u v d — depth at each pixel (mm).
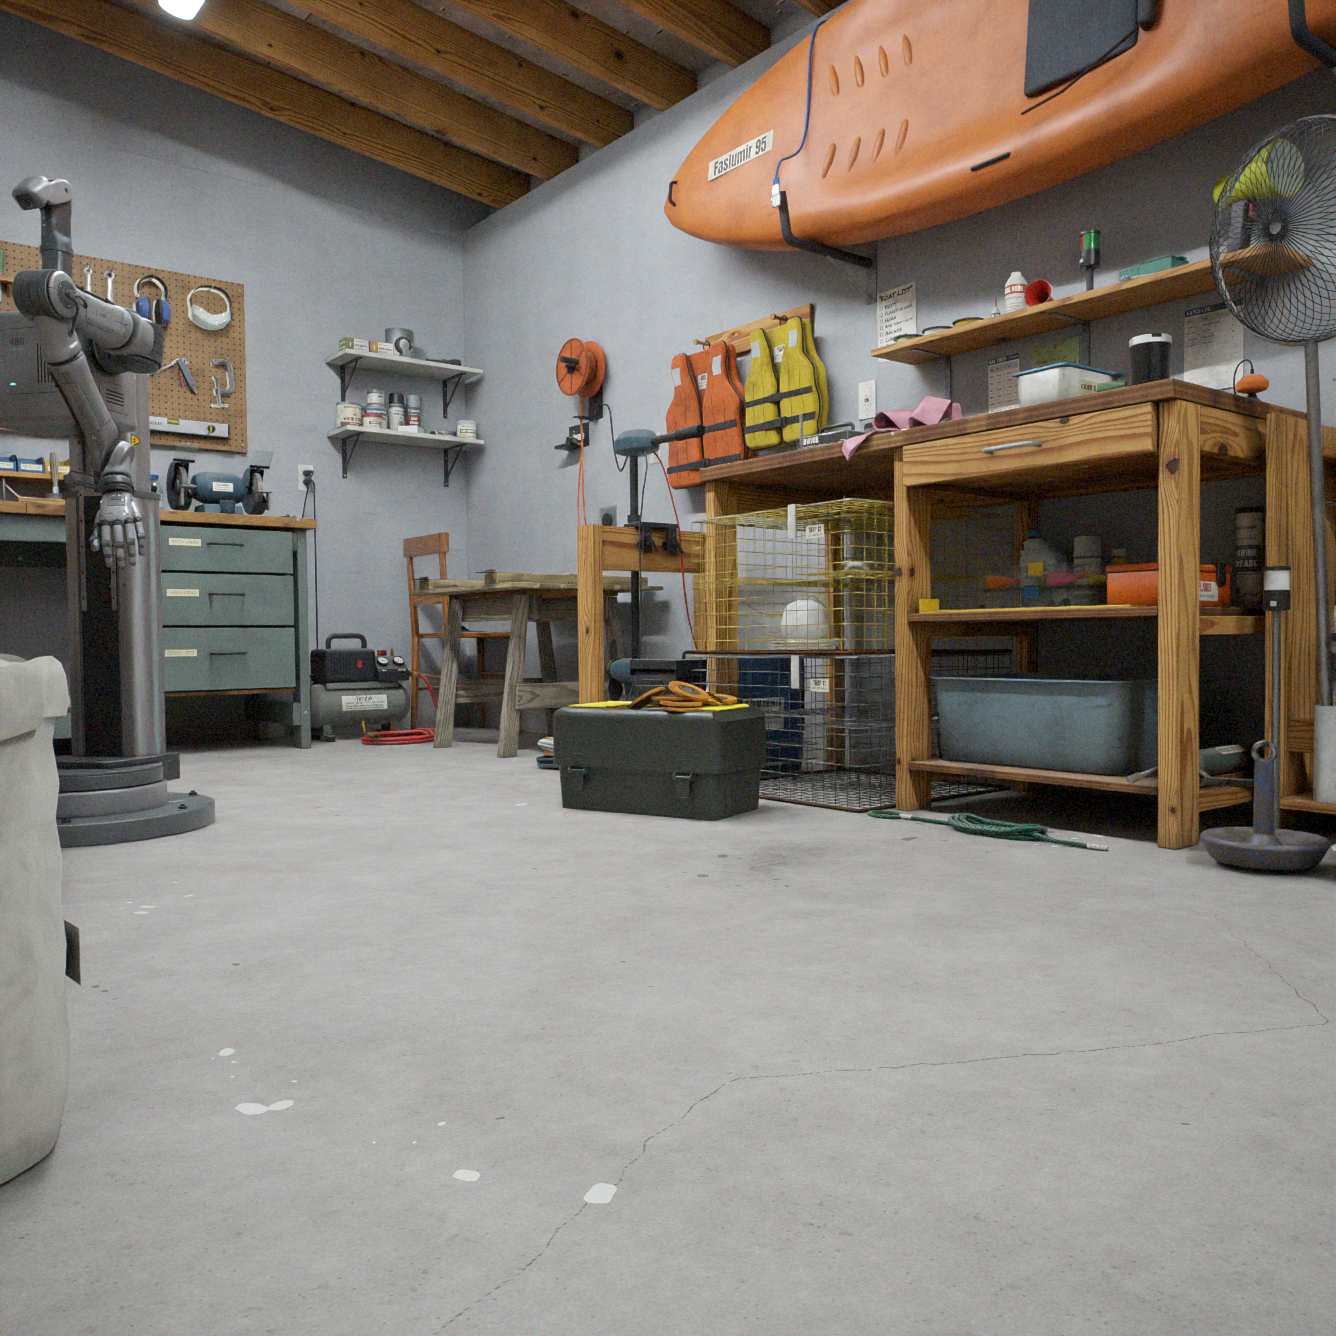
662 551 3777
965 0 2977
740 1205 839
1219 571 2435
